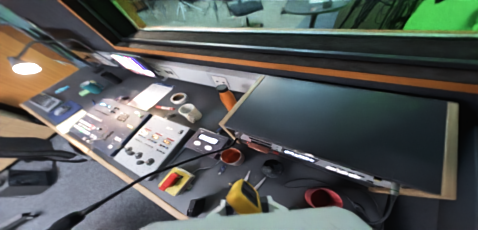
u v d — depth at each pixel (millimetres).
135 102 962
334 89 432
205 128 731
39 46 981
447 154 289
